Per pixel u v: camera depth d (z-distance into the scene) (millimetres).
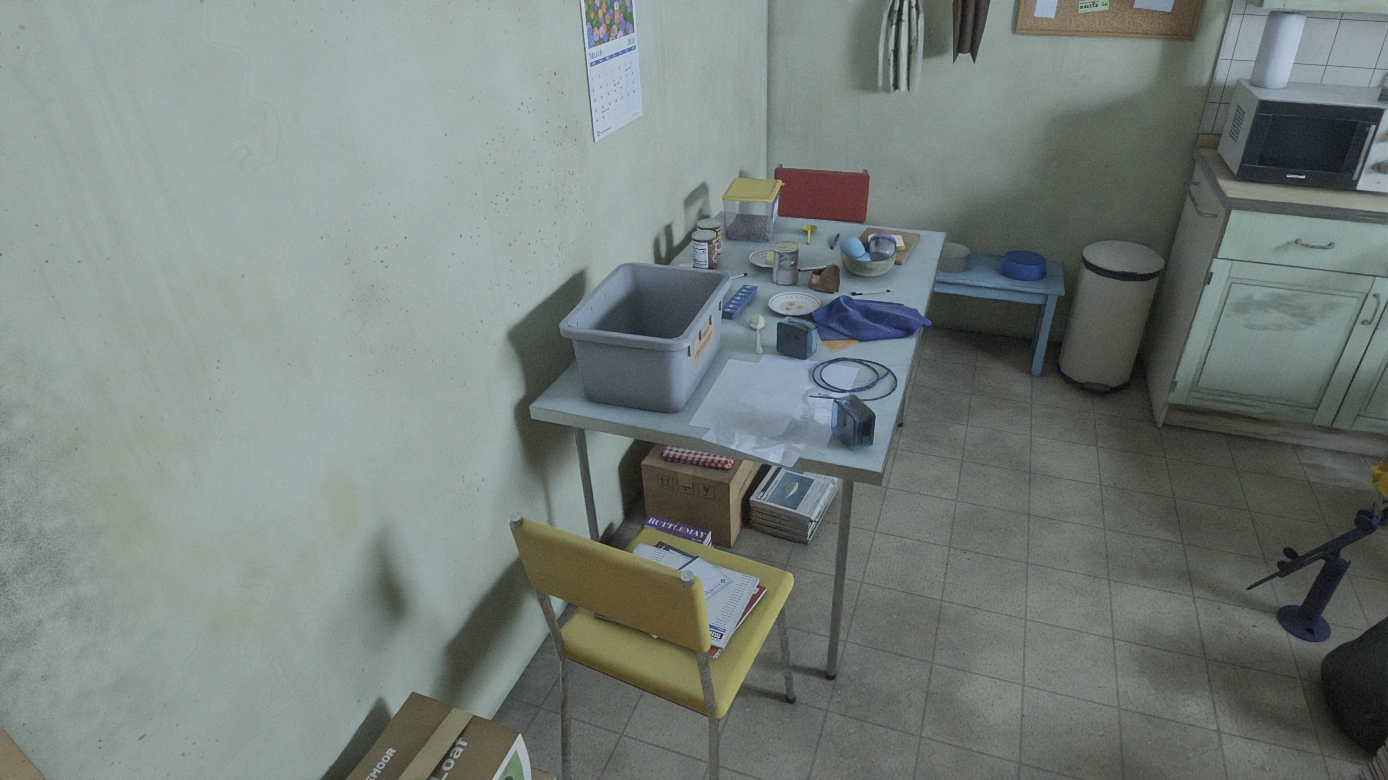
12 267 804
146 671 1028
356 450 1355
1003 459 2754
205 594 1103
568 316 1727
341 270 1257
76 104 837
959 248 3252
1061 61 2878
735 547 2440
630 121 2147
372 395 1372
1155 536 2392
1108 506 2520
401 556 1517
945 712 1911
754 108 3202
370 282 1323
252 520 1165
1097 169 3024
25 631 870
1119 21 2736
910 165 3280
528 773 1441
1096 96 2895
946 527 2474
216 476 1093
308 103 1139
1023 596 2216
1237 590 2187
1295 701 1871
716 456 2361
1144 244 3102
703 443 1662
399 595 1529
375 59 1248
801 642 2117
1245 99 2501
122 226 911
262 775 1253
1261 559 2283
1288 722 1824
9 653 855
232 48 1007
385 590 1486
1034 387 3141
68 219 851
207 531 1092
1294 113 2328
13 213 796
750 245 2561
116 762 1001
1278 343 2550
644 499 2654
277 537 1216
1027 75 2945
